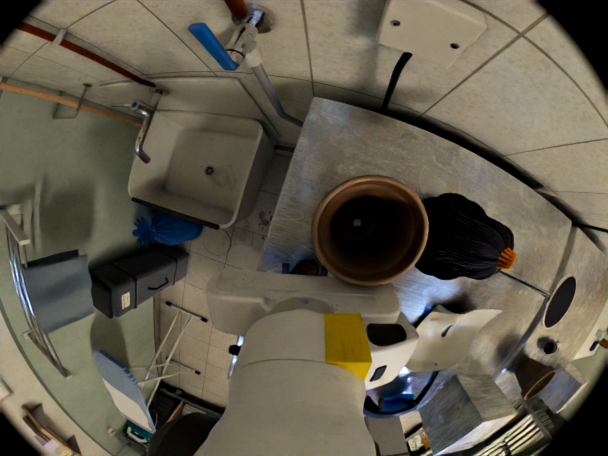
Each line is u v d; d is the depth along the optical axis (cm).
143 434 89.0
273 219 30.3
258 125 61.0
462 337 27.9
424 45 12.0
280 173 133.6
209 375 174.9
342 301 19.7
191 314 159.3
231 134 82.7
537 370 20.7
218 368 170.5
